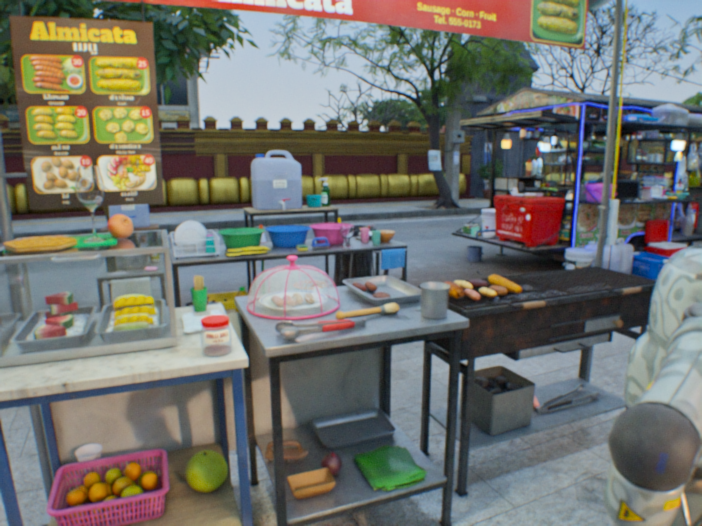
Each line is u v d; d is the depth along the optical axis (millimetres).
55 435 1725
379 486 1681
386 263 3591
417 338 1573
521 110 6260
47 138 1578
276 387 1424
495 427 2013
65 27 1533
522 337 1915
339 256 4296
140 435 1869
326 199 4048
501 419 2017
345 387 2163
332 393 2145
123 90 1635
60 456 1772
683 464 370
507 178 6699
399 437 2007
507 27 2150
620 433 402
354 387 2180
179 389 1892
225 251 3451
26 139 1556
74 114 1594
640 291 2101
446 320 1606
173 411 1900
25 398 1181
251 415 1975
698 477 746
